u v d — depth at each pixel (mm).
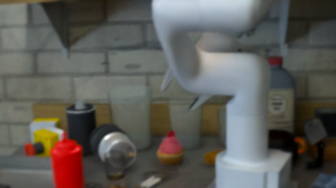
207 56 938
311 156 1206
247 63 908
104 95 1450
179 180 1108
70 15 1408
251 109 915
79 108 1268
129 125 1424
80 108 1269
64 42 1418
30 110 1492
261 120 927
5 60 1466
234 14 739
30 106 1489
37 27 1431
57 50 1439
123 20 1394
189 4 754
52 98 1476
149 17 1380
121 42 1406
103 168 1192
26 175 1148
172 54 851
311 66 1354
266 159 955
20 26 1437
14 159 1171
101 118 1431
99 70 1433
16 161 1171
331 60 1343
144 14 1380
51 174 1153
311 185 1016
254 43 1359
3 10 1429
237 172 926
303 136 1353
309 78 1361
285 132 1211
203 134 1402
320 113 1160
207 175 1129
